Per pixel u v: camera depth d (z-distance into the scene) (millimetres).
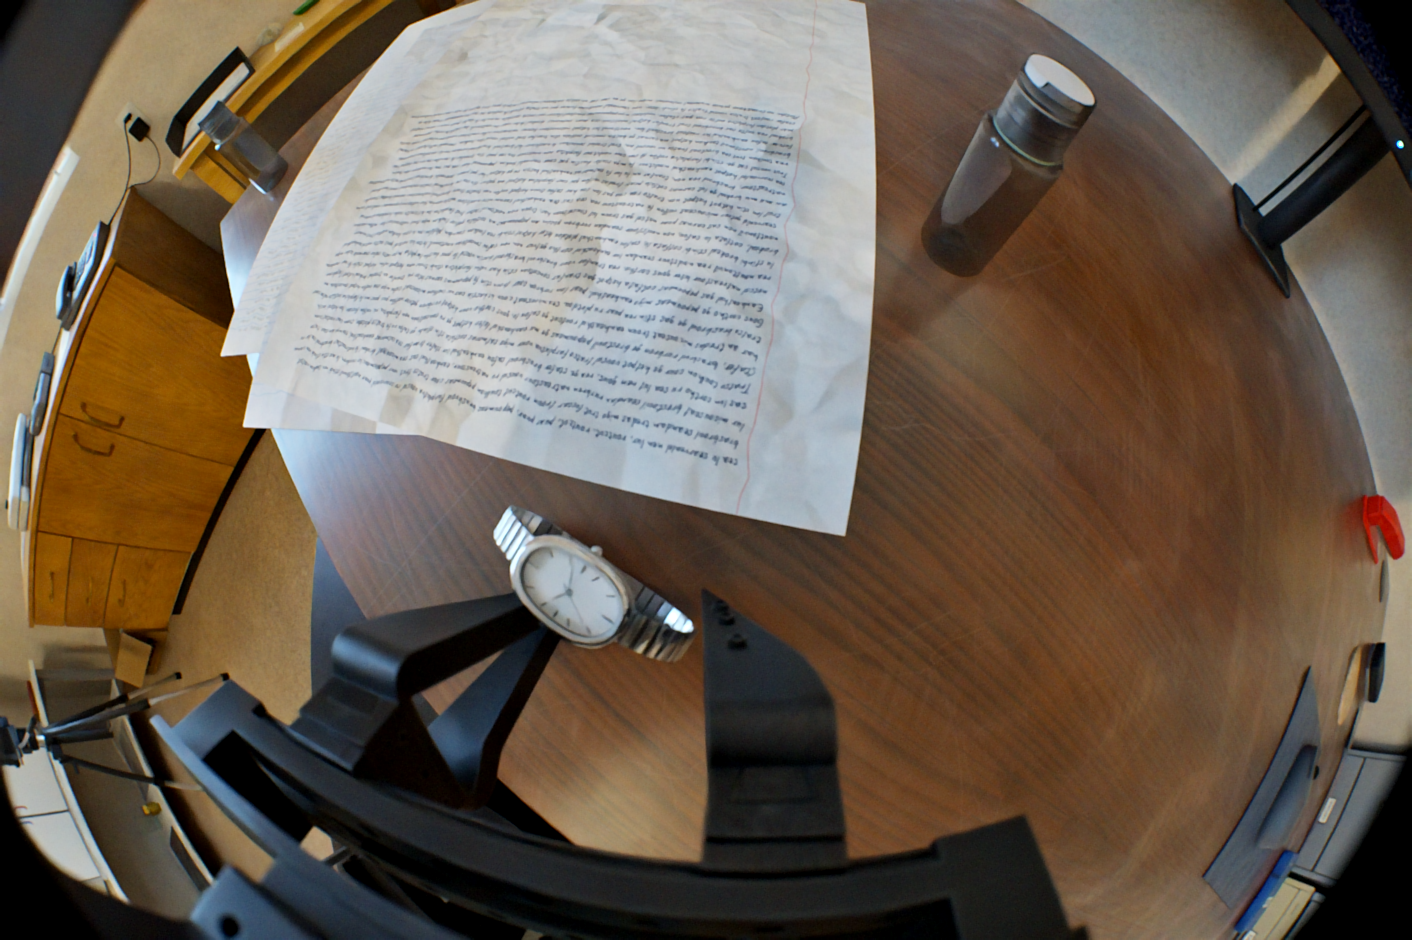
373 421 170
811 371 161
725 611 107
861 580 143
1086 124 197
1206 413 142
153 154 433
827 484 151
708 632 91
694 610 145
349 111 248
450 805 65
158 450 608
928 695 130
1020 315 163
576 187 190
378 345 179
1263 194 160
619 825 124
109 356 390
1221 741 87
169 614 760
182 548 774
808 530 149
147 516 615
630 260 177
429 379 171
